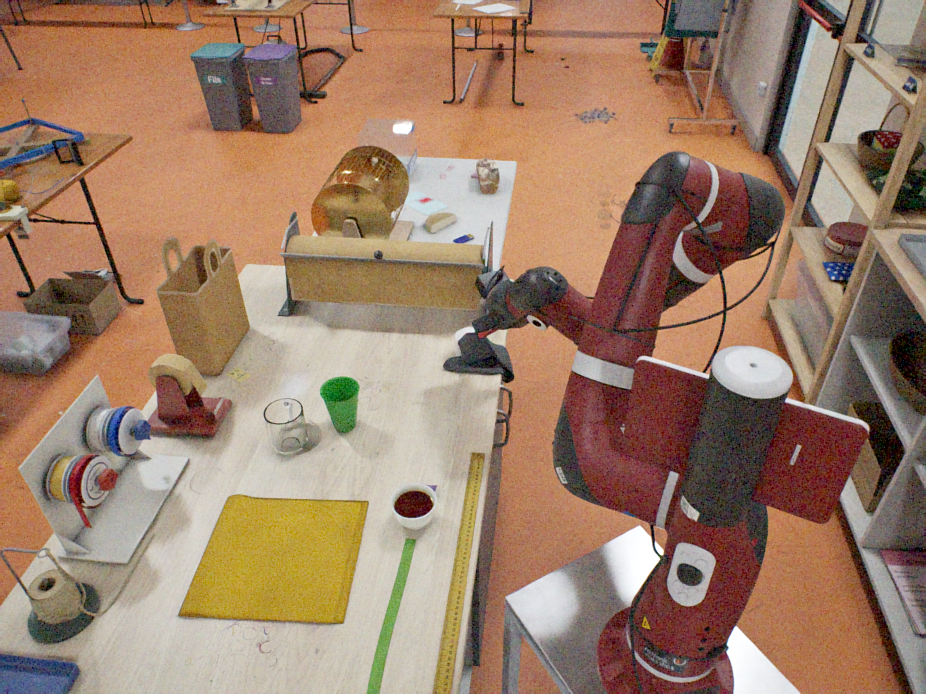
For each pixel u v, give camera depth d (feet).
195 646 3.785
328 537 4.318
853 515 7.700
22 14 27.253
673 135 17.400
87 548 4.253
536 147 16.893
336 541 4.294
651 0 29.282
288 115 17.536
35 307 10.816
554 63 22.344
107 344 10.854
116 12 28.630
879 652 6.797
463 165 10.118
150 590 4.060
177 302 5.183
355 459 4.856
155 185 15.426
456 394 5.380
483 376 5.546
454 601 3.976
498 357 5.573
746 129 17.226
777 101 15.637
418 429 5.082
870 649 6.822
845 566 7.562
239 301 5.841
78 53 23.865
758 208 3.330
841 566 7.563
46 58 23.423
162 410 5.037
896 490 6.835
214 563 4.153
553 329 11.032
